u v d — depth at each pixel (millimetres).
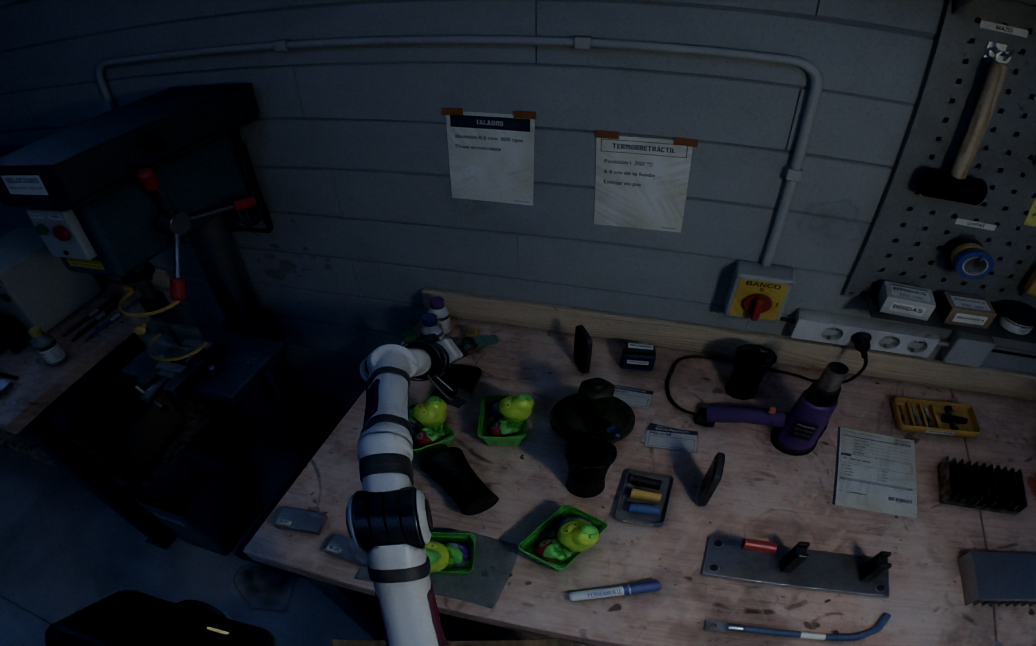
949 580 765
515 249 1185
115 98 1119
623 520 899
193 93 961
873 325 1058
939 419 1049
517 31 841
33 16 978
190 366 1140
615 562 844
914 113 762
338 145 1093
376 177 1132
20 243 1354
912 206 868
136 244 891
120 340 1429
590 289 1217
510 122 971
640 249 1108
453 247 1222
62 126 1221
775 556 831
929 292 935
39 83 1127
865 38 705
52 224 792
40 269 1344
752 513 906
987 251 880
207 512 1593
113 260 858
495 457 1022
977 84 686
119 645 223
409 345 848
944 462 933
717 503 927
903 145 806
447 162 1067
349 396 1770
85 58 1047
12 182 730
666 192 999
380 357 748
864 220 931
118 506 1522
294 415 1572
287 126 1084
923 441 1010
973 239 853
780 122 847
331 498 948
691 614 765
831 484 945
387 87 973
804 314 1089
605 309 1246
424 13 849
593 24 804
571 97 910
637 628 751
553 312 1264
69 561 1647
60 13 963
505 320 1320
